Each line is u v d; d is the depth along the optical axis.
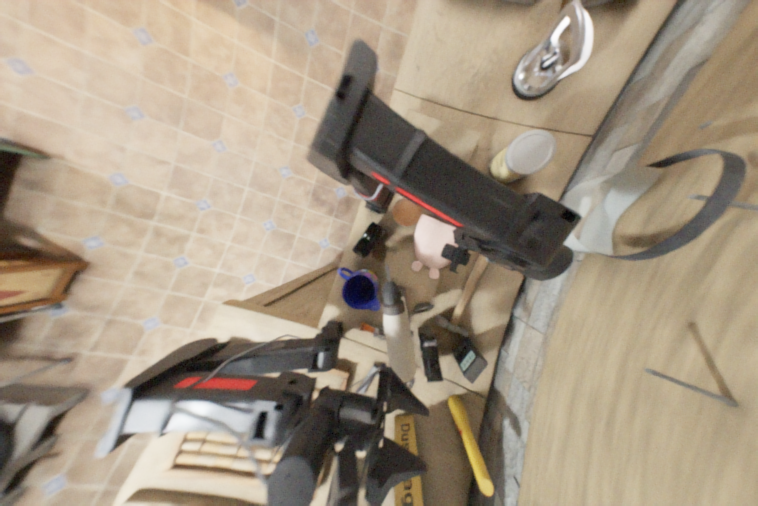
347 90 0.214
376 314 0.619
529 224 0.205
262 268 1.532
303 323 0.634
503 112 0.589
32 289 1.468
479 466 0.476
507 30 0.584
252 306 0.653
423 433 0.624
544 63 0.557
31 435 1.484
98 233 1.557
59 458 1.595
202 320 1.555
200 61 1.501
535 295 0.564
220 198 1.526
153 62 1.511
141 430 0.375
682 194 0.366
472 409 0.616
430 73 0.593
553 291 0.526
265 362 0.468
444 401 0.619
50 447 1.582
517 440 0.529
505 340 0.621
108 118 1.531
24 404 1.489
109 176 1.542
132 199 1.543
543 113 0.586
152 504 0.632
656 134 0.436
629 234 0.397
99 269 1.563
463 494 0.623
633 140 0.510
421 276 0.610
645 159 0.430
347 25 1.460
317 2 1.465
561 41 0.559
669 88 0.504
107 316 1.571
